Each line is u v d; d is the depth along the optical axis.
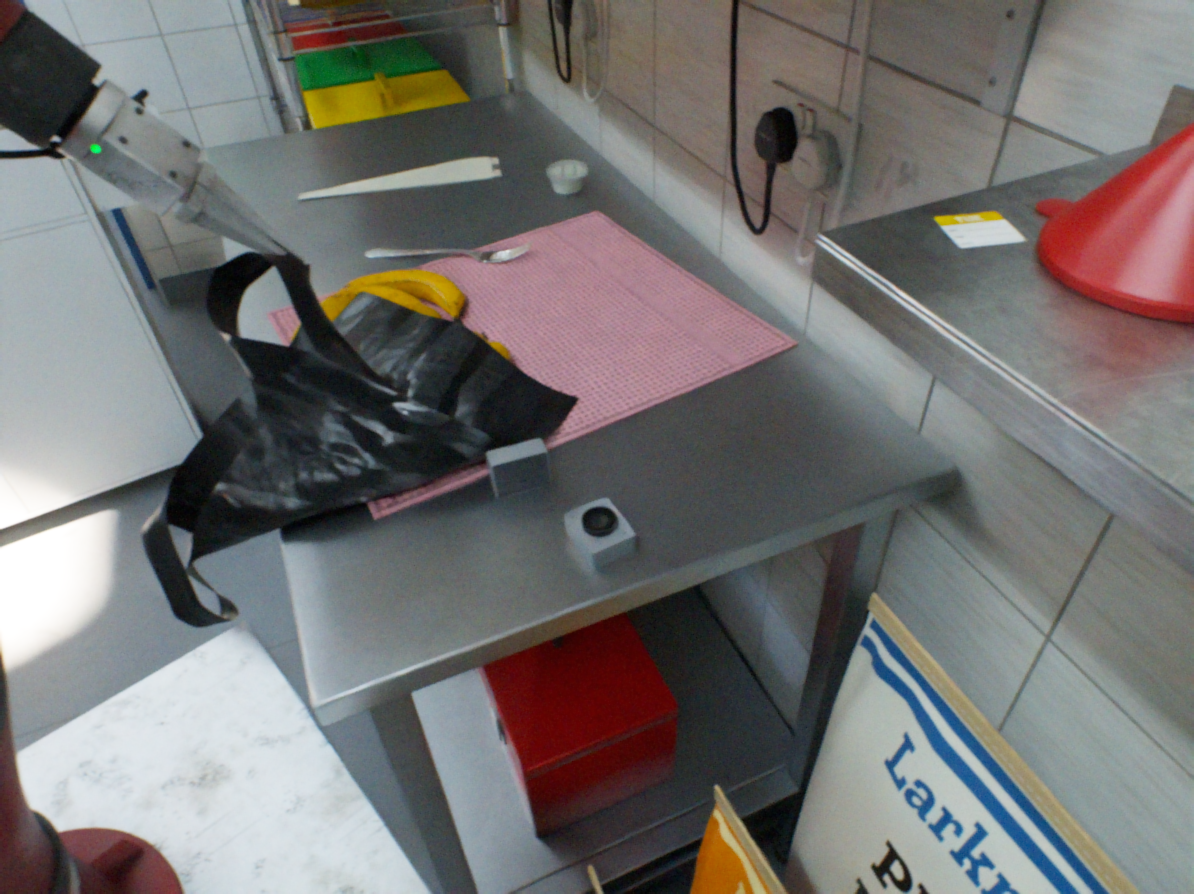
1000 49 0.615
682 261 1.093
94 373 1.882
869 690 0.800
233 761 0.694
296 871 0.626
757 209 0.991
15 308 1.730
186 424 2.062
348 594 0.698
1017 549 0.755
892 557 0.943
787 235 0.948
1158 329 0.382
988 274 0.425
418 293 1.028
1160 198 0.386
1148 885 0.733
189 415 2.053
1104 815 0.756
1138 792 0.710
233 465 0.745
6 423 1.846
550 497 0.773
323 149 1.434
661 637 1.405
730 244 1.076
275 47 1.438
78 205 1.685
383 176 1.330
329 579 0.711
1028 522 0.732
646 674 1.134
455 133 1.464
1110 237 0.399
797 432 0.827
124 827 0.658
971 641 0.856
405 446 0.748
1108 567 0.667
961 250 0.445
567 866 1.137
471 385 0.850
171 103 2.476
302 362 0.749
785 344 0.936
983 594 0.817
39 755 0.708
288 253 0.757
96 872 0.592
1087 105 0.570
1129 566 0.648
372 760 1.554
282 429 0.754
